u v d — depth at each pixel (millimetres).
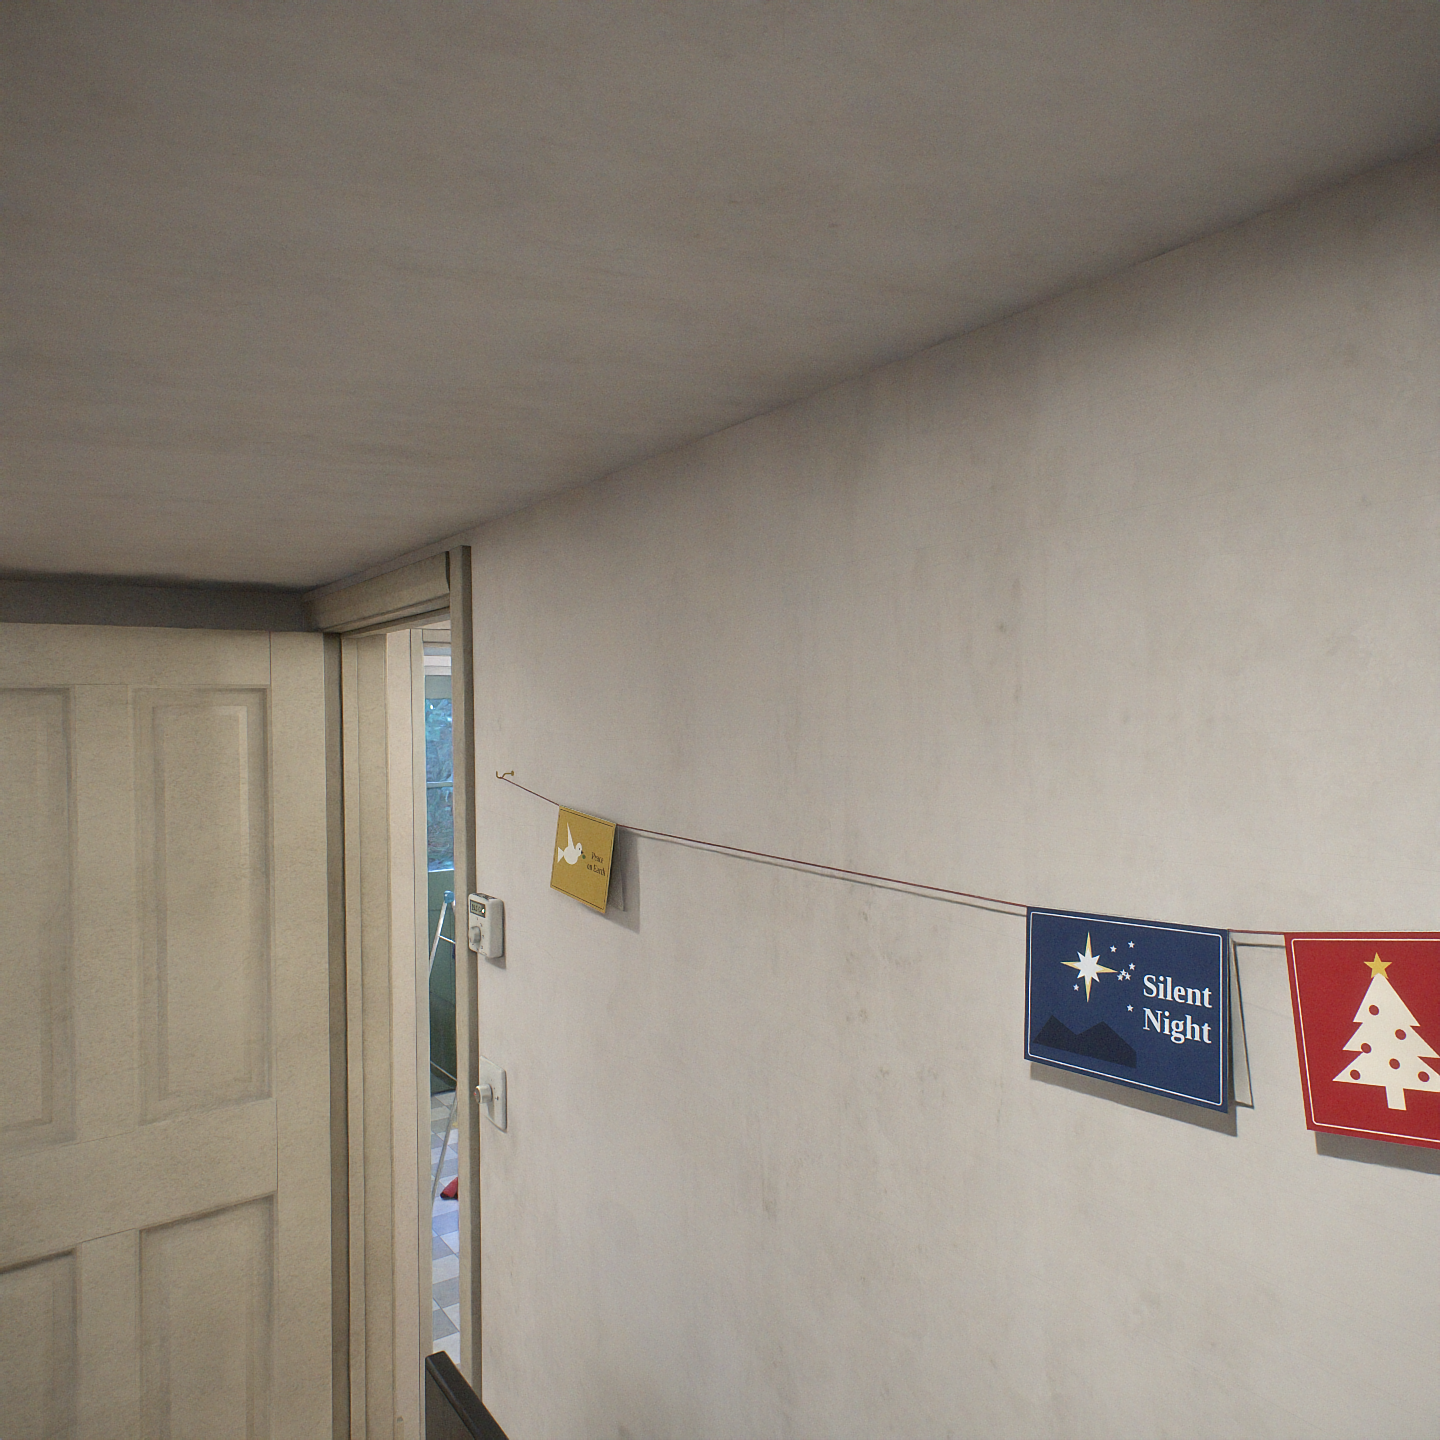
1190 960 666
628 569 1278
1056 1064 740
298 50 475
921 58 485
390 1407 2533
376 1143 2513
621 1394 1324
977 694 833
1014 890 807
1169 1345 709
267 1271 2350
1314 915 626
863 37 470
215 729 2281
